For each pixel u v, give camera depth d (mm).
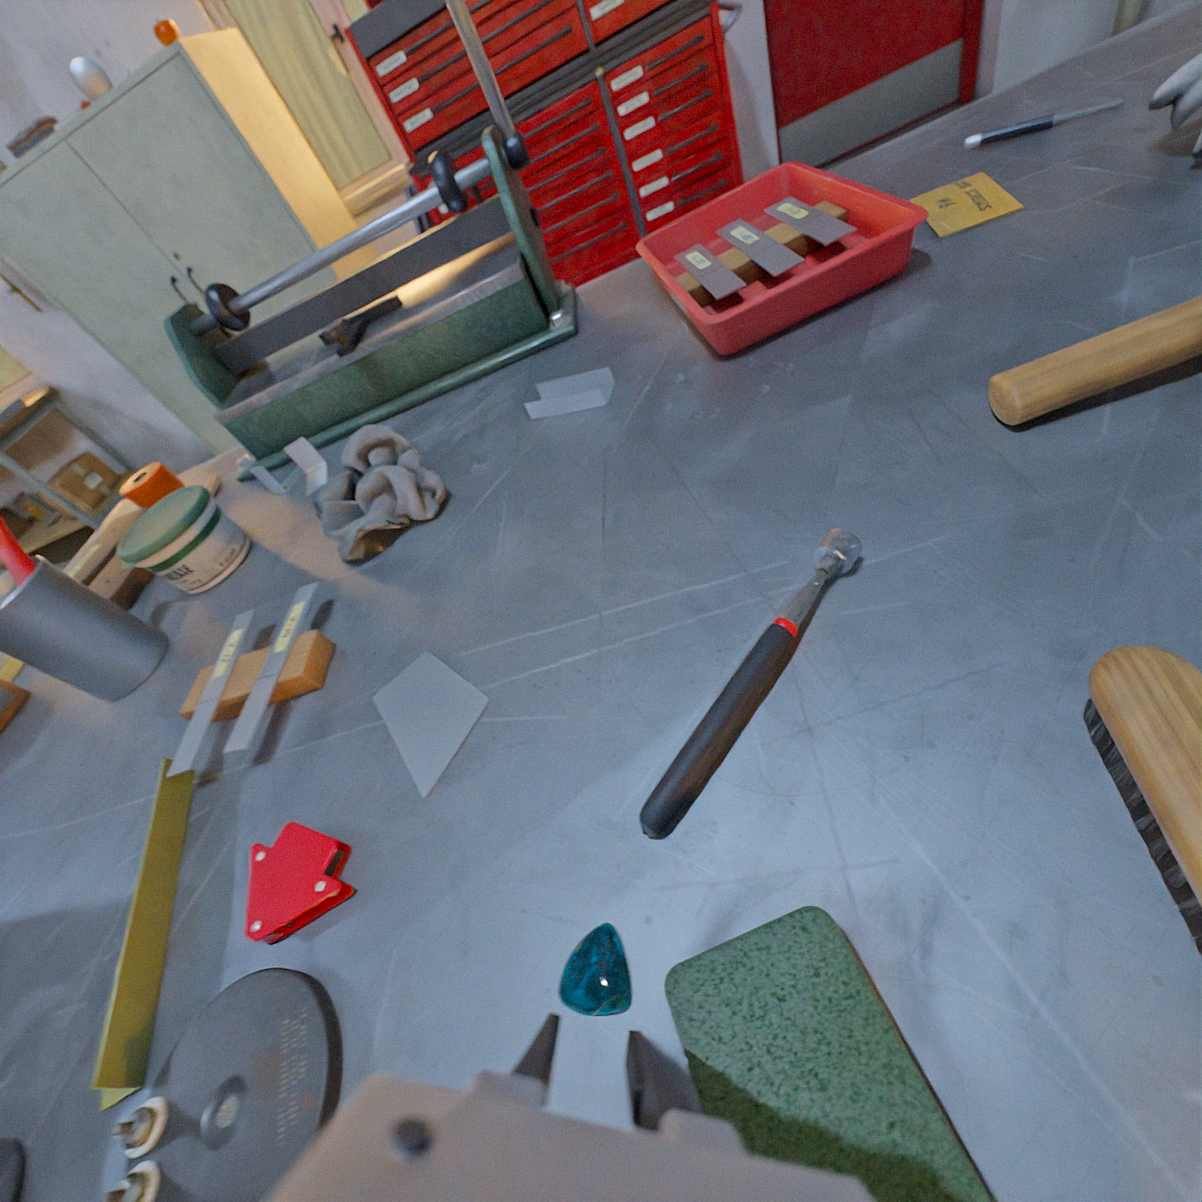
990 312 388
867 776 239
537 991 238
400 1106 84
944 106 2650
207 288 694
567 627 362
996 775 221
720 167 1908
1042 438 309
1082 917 187
